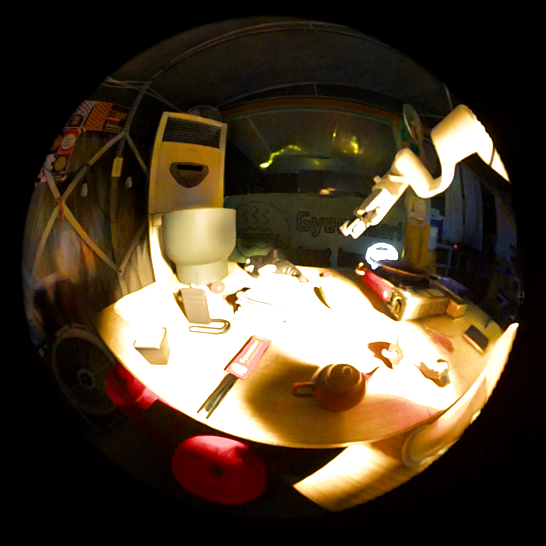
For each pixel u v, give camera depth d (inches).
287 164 133.08
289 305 16.36
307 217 60.56
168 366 9.71
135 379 14.47
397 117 32.72
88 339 13.20
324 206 57.76
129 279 54.56
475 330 6.44
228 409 7.18
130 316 12.67
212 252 25.28
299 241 64.04
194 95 33.60
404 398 5.75
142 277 62.61
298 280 28.27
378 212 11.52
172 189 33.66
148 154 69.56
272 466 12.13
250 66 23.01
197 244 23.26
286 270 29.87
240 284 28.22
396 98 26.12
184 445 7.45
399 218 50.78
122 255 49.83
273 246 67.04
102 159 34.90
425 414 3.27
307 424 6.16
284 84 38.73
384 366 9.56
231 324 16.81
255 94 44.73
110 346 9.01
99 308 50.45
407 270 22.63
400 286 17.62
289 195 59.10
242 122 60.56
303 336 15.00
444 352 7.69
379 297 20.81
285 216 62.37
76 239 33.42
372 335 13.89
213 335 14.71
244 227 67.42
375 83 22.53
